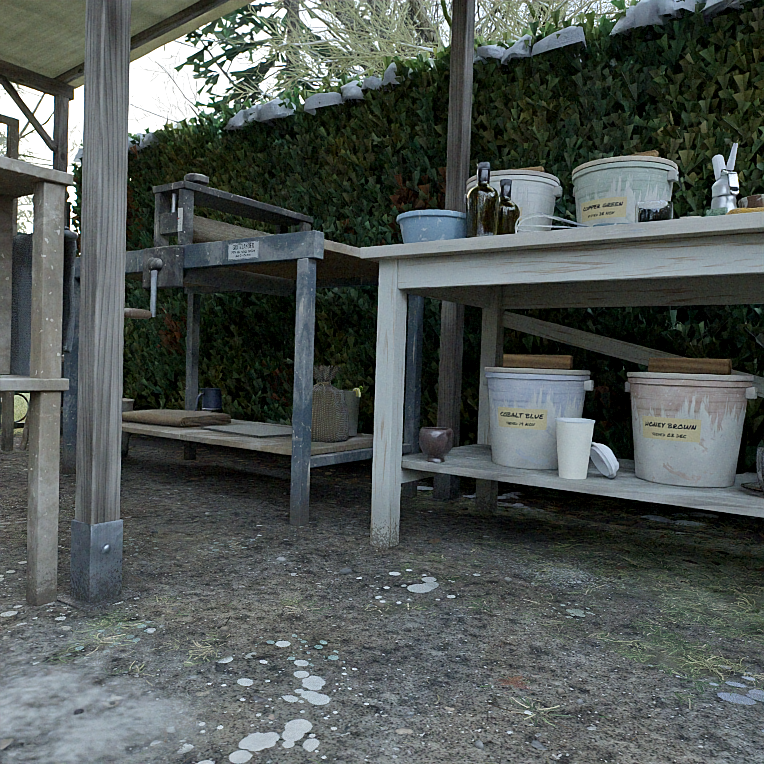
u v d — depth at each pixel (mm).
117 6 1276
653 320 2265
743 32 2054
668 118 2136
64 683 975
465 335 2555
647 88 2201
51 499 1277
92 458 1279
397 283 1725
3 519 1911
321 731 871
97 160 1265
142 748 820
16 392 3850
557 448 1590
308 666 1055
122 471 2763
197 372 3132
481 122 2555
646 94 2209
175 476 2688
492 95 2496
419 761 812
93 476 1280
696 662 1102
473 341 2547
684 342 2111
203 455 3287
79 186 4061
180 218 2241
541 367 1765
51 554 1282
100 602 1286
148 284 2288
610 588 1482
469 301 2090
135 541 1730
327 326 2946
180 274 2219
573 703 966
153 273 2233
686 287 1886
